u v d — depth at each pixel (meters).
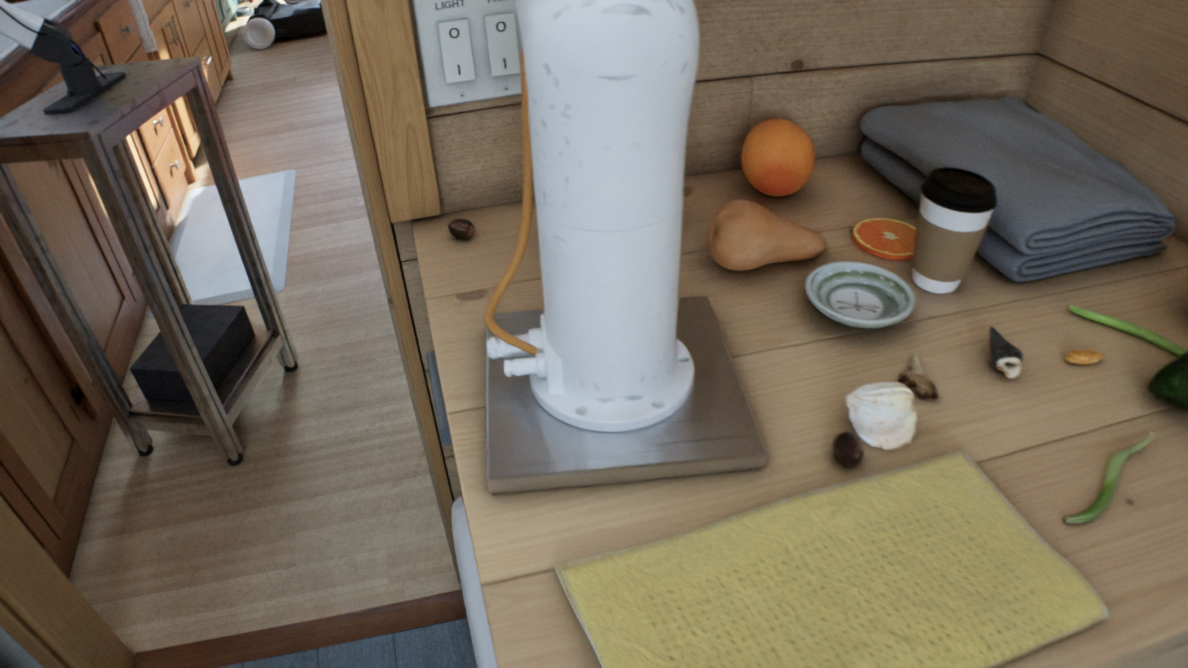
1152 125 0.733
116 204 1.332
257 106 3.788
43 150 1.272
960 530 0.463
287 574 1.571
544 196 0.457
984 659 0.399
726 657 0.412
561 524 0.503
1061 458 0.514
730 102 0.825
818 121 0.864
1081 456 0.514
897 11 0.791
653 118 0.403
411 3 0.683
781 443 0.545
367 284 2.397
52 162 1.815
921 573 0.442
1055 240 0.647
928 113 0.817
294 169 3.123
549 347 0.547
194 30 3.368
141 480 1.801
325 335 2.205
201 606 1.516
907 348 0.617
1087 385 0.569
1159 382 0.533
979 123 0.787
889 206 0.799
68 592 1.234
